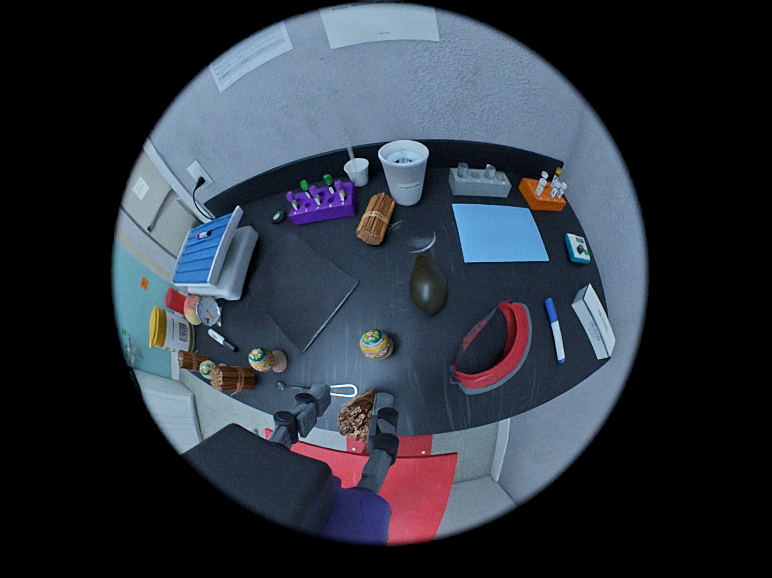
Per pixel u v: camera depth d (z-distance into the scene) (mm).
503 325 295
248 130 325
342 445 914
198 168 362
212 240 345
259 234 474
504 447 636
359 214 440
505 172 449
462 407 251
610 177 156
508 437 660
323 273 378
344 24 112
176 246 1574
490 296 321
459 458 764
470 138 386
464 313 317
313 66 211
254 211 526
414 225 406
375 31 138
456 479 674
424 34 137
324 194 433
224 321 379
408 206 430
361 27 125
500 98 252
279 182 502
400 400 274
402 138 411
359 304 352
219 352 345
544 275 314
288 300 365
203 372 249
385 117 357
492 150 393
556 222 359
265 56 141
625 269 165
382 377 294
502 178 389
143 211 818
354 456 262
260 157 418
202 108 185
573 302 270
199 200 494
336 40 154
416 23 109
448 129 373
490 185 382
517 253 340
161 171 266
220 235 338
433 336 310
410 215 419
